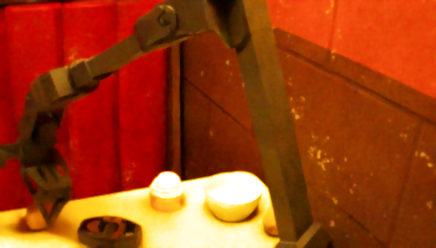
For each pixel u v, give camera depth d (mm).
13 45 1072
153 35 443
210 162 1204
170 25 433
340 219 753
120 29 1178
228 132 1088
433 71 548
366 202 691
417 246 604
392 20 598
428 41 549
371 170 673
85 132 1234
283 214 462
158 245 743
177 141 1329
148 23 442
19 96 1125
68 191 668
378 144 654
